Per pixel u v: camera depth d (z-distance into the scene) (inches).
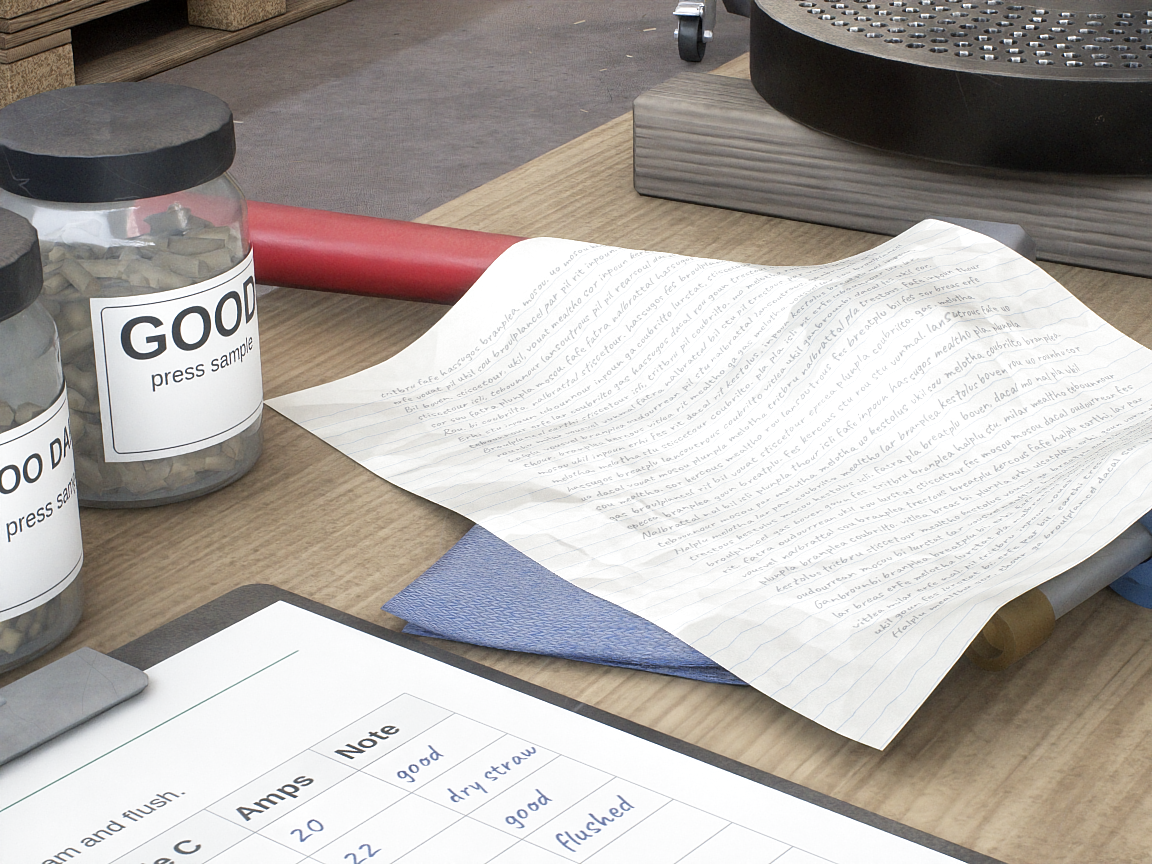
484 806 25.12
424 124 162.59
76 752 26.18
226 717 26.74
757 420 32.11
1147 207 37.37
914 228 35.00
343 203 149.48
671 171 41.03
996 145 37.22
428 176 153.51
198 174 30.47
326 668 27.62
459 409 34.05
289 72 173.43
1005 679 27.46
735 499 30.80
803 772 25.88
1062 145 36.92
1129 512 27.22
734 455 31.71
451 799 25.25
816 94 38.97
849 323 32.38
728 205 40.74
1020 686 27.33
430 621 28.34
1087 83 36.52
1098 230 37.86
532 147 158.03
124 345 30.59
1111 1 40.11
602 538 30.06
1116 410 31.45
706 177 40.76
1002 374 31.69
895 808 25.26
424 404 34.22
